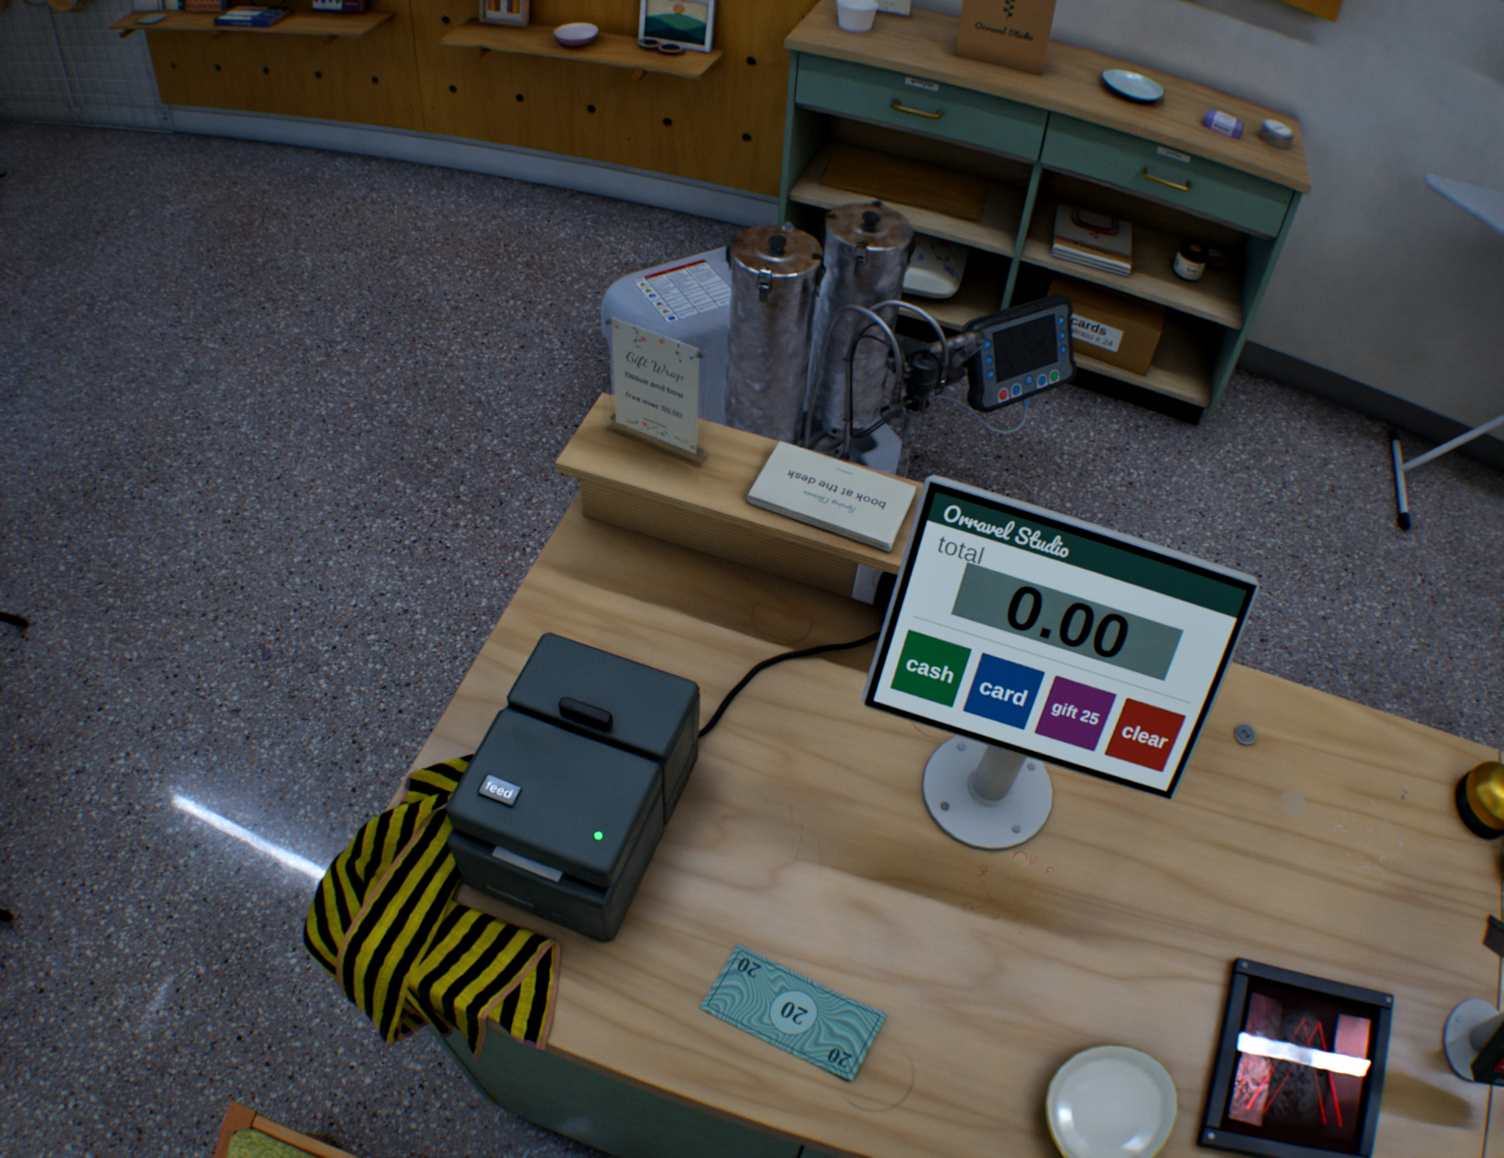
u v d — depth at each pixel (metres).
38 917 1.736
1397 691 2.168
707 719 1.033
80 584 2.241
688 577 1.138
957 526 0.791
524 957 0.874
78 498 2.406
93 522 2.359
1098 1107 0.793
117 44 3.337
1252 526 2.467
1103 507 2.482
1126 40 2.294
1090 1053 0.814
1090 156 2.218
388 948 0.861
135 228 3.162
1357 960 0.870
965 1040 0.840
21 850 1.820
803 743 1.019
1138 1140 0.772
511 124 3.069
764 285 1.807
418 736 2.050
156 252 3.065
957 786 0.985
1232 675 1.078
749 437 1.090
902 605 0.820
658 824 0.917
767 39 2.598
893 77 2.256
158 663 2.120
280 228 3.125
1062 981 0.873
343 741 2.033
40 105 3.700
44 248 3.117
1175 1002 0.856
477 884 0.893
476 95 3.025
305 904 1.817
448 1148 1.561
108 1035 1.612
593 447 1.075
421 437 2.551
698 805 0.976
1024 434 2.624
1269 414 2.731
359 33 2.758
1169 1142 0.774
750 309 1.870
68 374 2.699
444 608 2.242
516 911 0.904
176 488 2.433
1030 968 0.881
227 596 2.238
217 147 3.486
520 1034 0.832
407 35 2.926
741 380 2.004
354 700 2.093
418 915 0.880
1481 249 2.240
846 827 0.966
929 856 0.949
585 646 0.925
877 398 2.168
